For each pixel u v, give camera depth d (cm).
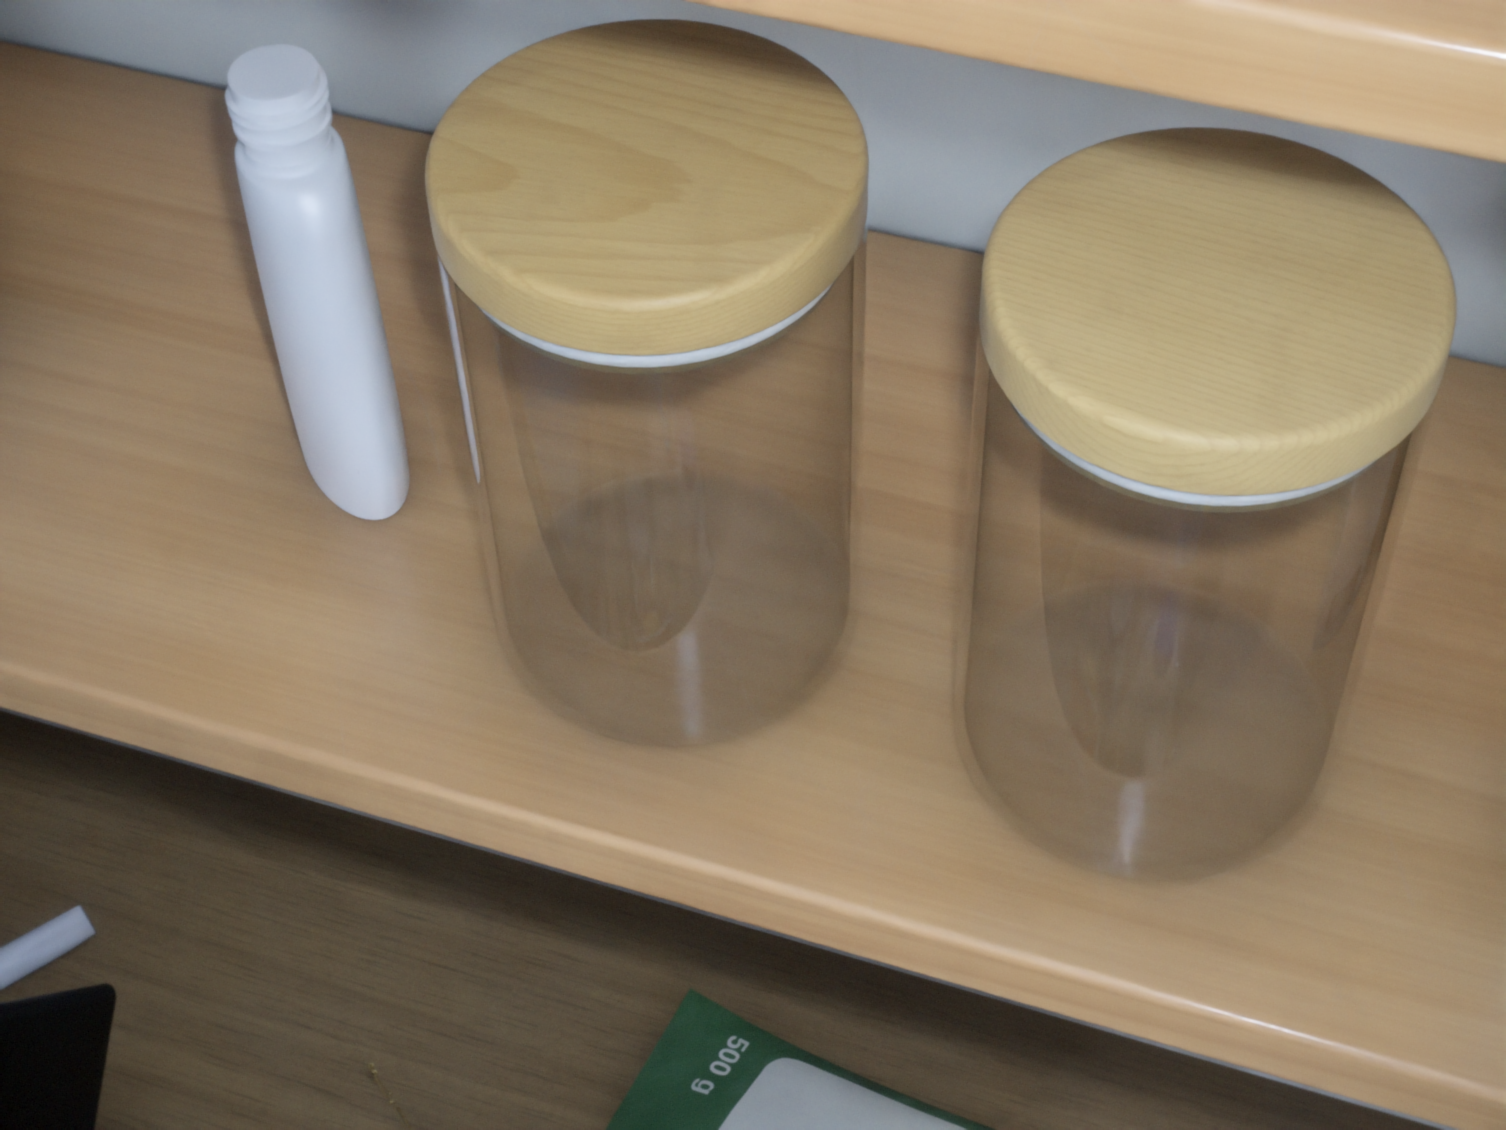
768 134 52.5
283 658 63.2
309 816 108.4
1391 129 36.4
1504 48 34.9
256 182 58.5
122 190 75.4
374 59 75.7
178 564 65.3
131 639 63.7
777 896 58.4
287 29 76.1
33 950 95.2
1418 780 59.9
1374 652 62.5
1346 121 36.5
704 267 49.8
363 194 75.1
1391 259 49.6
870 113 70.6
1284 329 48.3
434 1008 101.9
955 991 101.9
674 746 61.0
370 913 105.0
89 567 65.3
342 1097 99.3
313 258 59.1
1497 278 67.3
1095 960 56.8
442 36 74.0
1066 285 49.2
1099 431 47.3
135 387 69.8
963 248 73.2
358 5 74.3
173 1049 100.9
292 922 104.8
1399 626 63.1
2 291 72.5
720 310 49.7
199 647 63.4
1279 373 47.5
